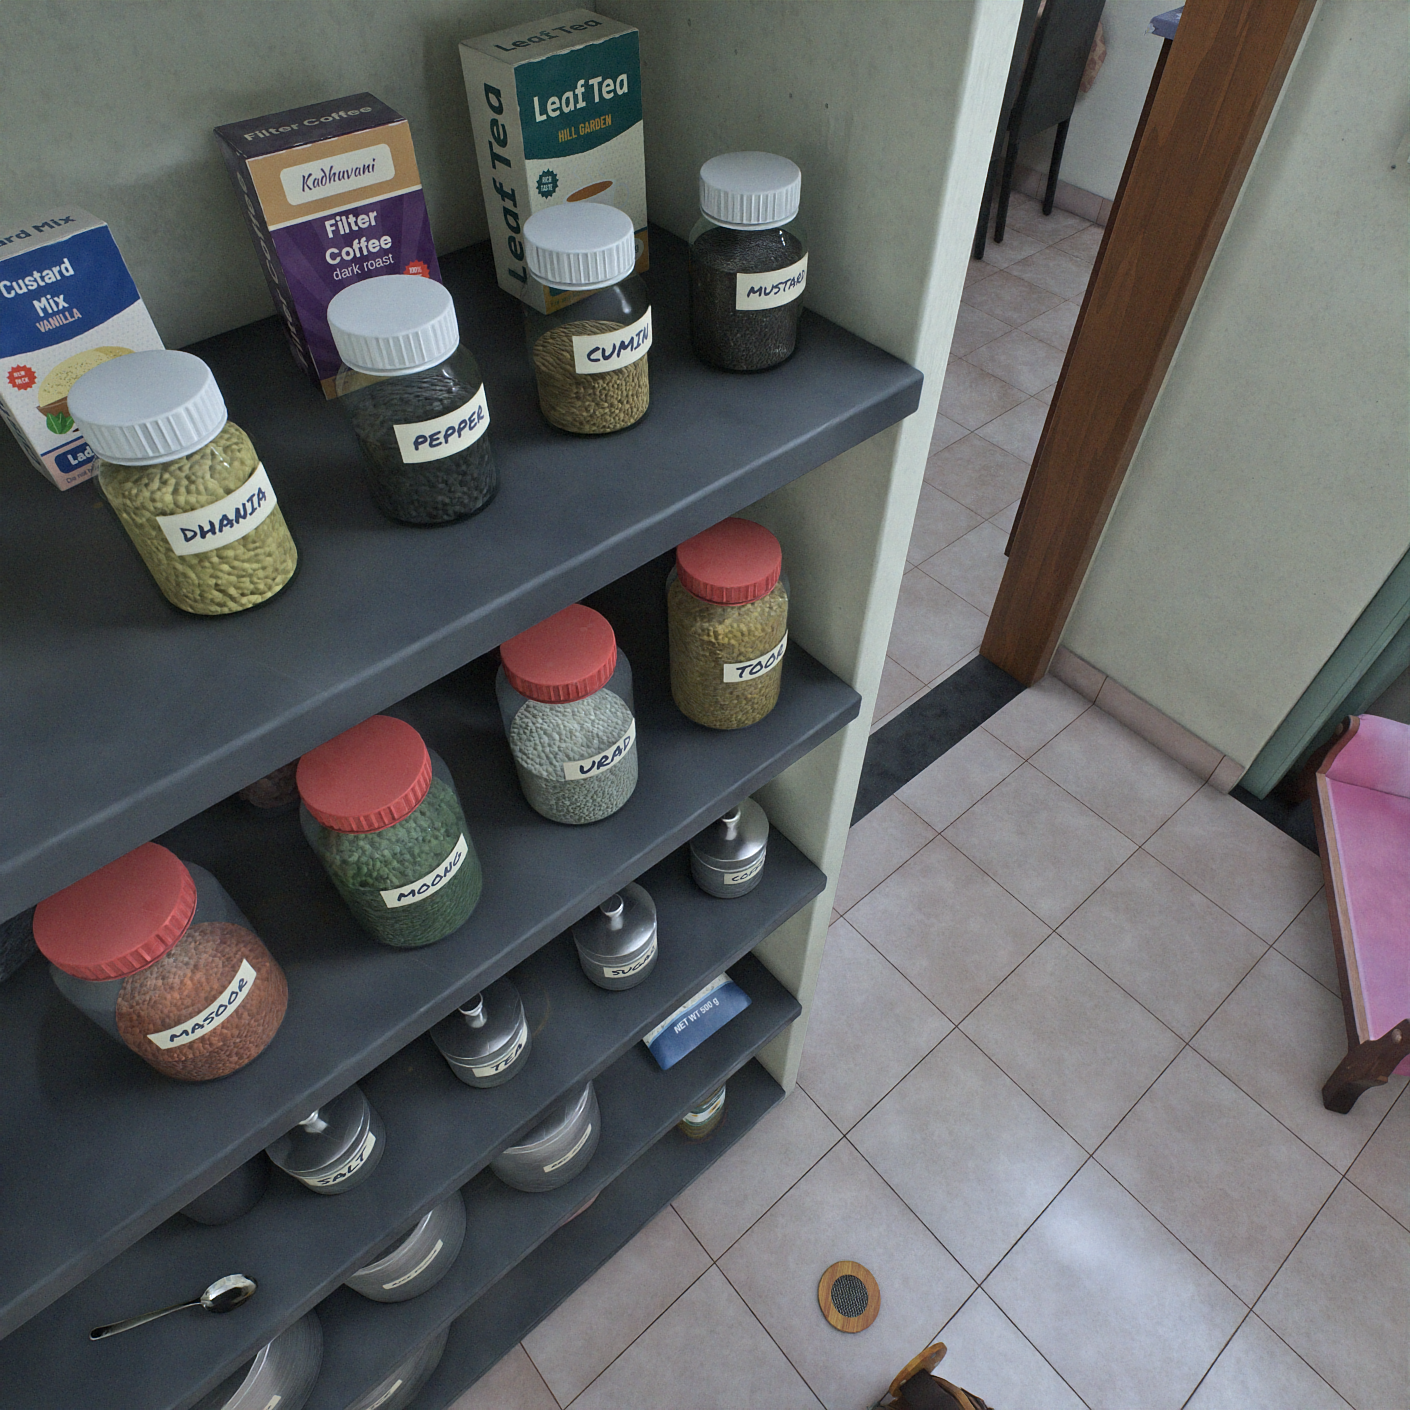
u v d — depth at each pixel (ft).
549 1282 4.925
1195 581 6.535
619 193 2.138
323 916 2.396
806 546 2.696
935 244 1.875
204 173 1.945
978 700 7.808
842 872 6.805
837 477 2.444
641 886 3.631
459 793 2.629
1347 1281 5.221
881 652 2.848
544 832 2.551
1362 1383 4.934
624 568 1.767
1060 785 7.280
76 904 1.815
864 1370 4.965
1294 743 6.734
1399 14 4.293
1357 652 6.056
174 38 1.787
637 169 2.135
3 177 1.743
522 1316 4.832
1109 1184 5.525
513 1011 3.024
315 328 1.866
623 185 2.133
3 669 1.508
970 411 10.366
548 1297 4.884
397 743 2.057
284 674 1.502
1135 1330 5.077
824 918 4.094
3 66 1.656
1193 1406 4.872
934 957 6.401
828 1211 5.434
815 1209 5.440
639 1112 4.284
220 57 1.849
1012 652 7.815
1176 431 6.095
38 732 1.429
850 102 1.853
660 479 1.812
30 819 1.333
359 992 2.271
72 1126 2.080
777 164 1.844
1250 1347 5.031
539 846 2.524
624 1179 5.233
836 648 2.838
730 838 3.411
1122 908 6.632
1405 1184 5.528
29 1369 2.676
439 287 1.543
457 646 1.600
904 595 8.575
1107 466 6.261
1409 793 6.629
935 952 6.424
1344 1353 5.015
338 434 1.900
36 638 1.550
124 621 1.574
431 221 2.311
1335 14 4.463
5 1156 2.041
